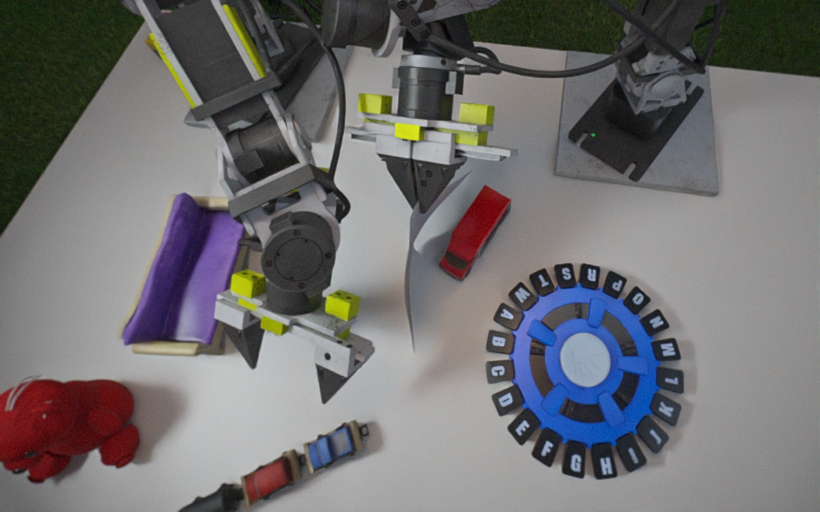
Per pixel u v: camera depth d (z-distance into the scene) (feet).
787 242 2.240
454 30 1.517
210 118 1.504
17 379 2.105
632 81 2.074
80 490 1.894
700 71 1.665
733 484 1.807
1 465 1.949
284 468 1.773
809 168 2.416
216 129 1.515
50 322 2.218
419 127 1.527
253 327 1.796
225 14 1.462
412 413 1.970
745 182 2.395
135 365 2.110
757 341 2.041
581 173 2.400
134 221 2.446
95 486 1.898
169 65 1.445
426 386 2.016
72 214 2.482
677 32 1.776
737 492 1.795
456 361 2.057
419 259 2.264
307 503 1.839
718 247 2.243
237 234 2.228
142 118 2.759
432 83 1.537
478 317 2.140
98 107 2.813
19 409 1.611
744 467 1.831
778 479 1.808
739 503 1.779
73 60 6.709
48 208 2.506
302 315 1.652
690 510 1.775
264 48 1.497
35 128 6.168
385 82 2.803
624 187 2.412
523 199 2.405
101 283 2.297
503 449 1.894
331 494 1.849
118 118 2.767
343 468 1.889
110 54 6.724
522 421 1.862
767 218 2.300
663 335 2.069
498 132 2.602
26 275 2.334
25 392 1.650
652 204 2.361
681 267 2.206
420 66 1.529
